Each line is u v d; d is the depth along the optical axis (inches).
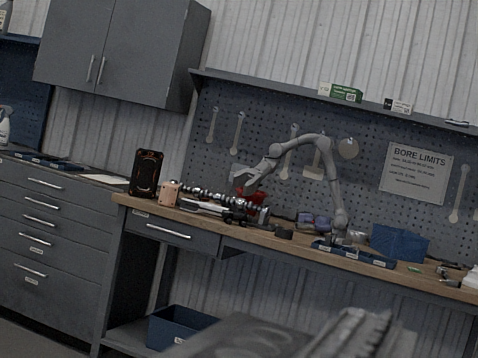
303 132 135.71
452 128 117.81
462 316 126.55
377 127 130.65
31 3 161.19
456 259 125.39
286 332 63.76
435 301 101.15
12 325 135.77
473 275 104.09
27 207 134.18
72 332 130.67
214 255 113.29
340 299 135.24
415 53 129.94
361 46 133.60
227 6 143.31
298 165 136.08
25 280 134.54
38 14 160.36
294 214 136.38
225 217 113.85
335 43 135.45
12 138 160.30
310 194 135.26
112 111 151.94
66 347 132.22
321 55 136.19
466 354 123.45
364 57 133.45
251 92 139.40
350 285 133.75
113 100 152.74
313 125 135.01
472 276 104.20
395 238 116.42
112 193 118.32
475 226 124.16
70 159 156.54
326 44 135.97
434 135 128.74
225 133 141.35
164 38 134.42
